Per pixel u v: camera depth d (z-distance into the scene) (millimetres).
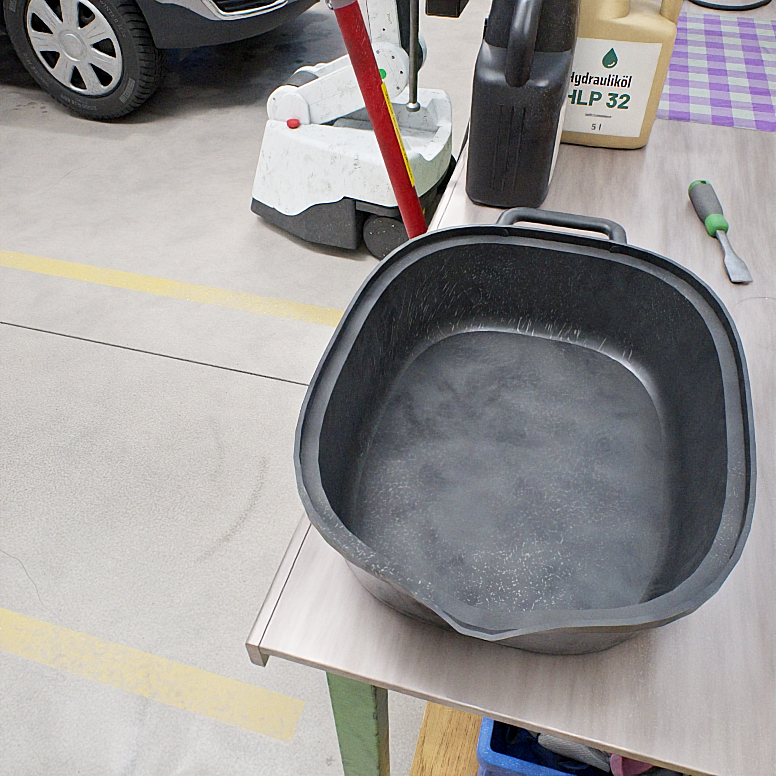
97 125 3076
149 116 3129
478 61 858
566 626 422
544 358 742
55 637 1447
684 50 1338
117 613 1483
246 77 3412
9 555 1583
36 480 1729
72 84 2997
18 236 2478
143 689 1371
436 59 3537
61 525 1637
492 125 873
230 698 1357
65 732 1316
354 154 2091
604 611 440
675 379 676
